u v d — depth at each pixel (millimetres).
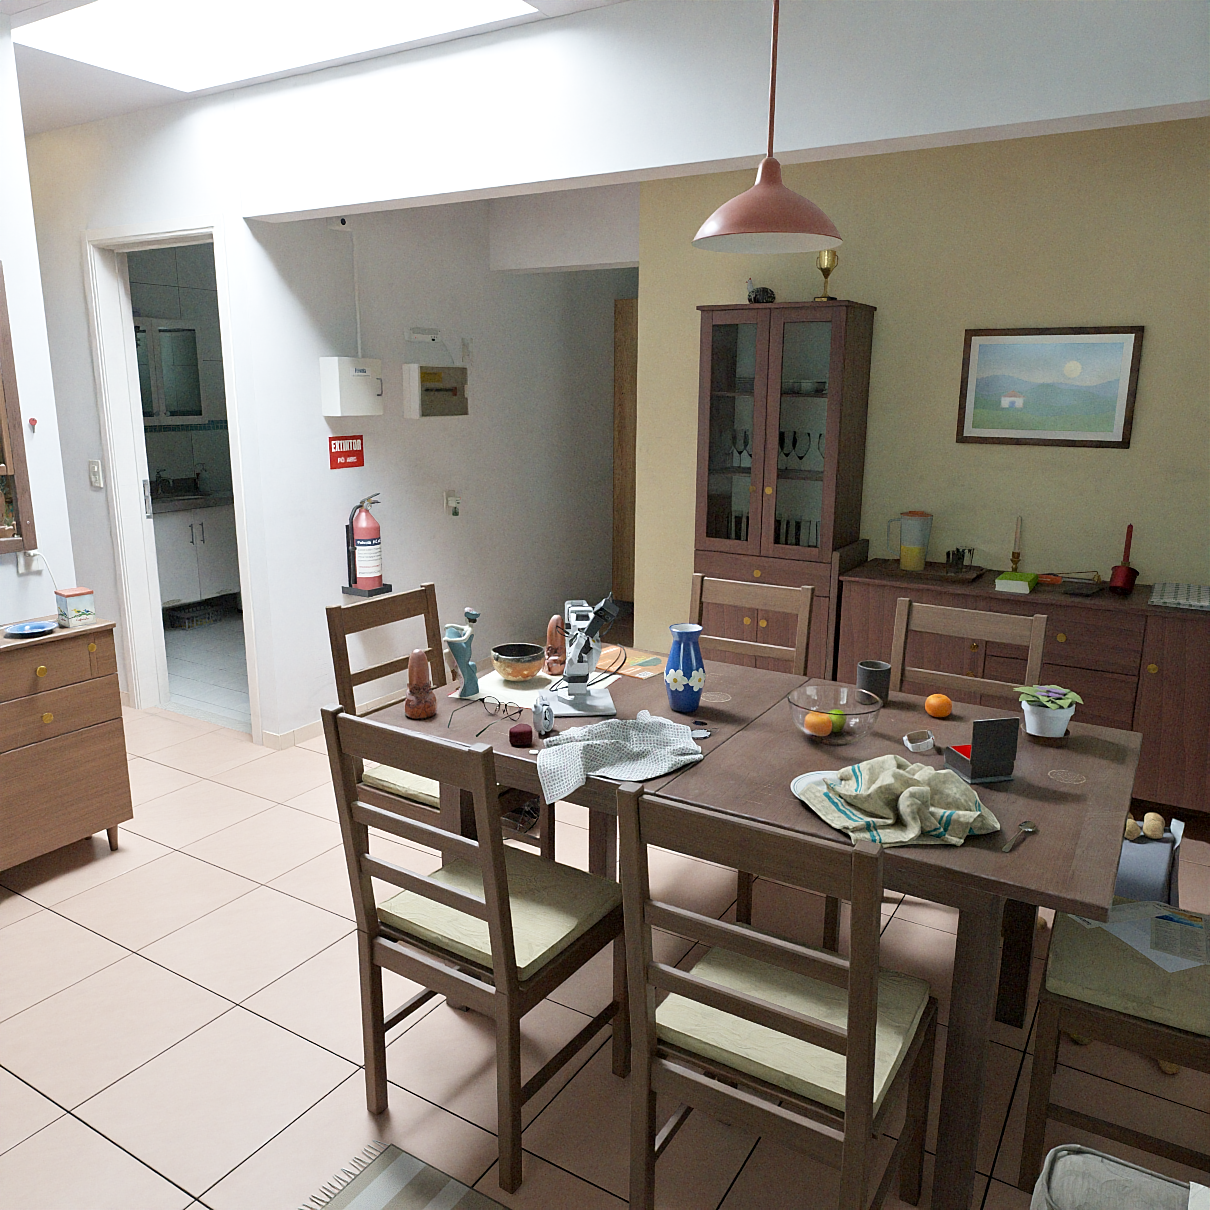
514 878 2137
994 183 3644
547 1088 2153
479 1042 2301
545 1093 2138
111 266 4222
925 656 3650
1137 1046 1739
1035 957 2665
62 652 2937
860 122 2434
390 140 3213
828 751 2102
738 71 2570
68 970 2569
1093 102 2169
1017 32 2221
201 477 6208
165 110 3753
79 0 2724
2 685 2797
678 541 4631
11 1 2735
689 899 2947
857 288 3977
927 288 3836
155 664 4638
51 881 3024
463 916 1976
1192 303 3390
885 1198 1639
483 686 2527
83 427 4428
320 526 4154
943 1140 1790
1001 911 1692
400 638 4669
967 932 1692
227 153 3620
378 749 1778
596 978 2552
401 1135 2016
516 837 2947
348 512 4282
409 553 4651
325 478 4145
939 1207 1820
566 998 2468
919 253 3827
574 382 5686
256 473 3867
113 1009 2411
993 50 2252
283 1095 2125
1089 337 3556
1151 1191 1158
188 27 3514
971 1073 1737
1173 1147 1746
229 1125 2038
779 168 1979
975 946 1689
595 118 2811
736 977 1785
